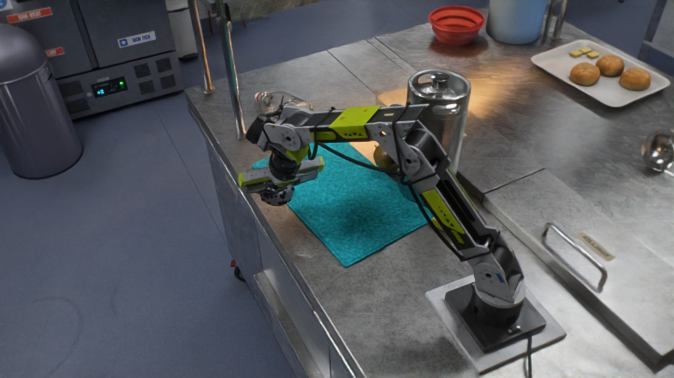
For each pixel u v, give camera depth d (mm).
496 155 1472
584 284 1151
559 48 1921
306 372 1514
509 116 1663
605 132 1594
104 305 2294
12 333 2203
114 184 2859
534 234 1259
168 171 2928
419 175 979
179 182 2860
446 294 1149
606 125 1619
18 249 2537
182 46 3739
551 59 1903
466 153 1481
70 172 2939
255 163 1517
